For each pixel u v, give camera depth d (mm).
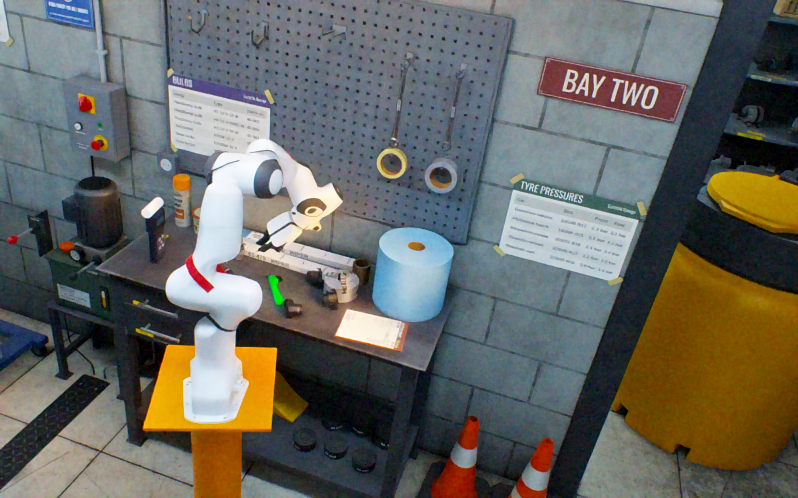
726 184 2736
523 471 2550
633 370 3114
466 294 2450
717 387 2822
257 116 2351
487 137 2125
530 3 1916
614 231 2154
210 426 1755
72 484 2532
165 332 2358
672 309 2859
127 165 2668
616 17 1863
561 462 2672
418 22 2023
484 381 2614
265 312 2175
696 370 2844
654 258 2148
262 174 1661
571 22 1905
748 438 2916
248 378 1929
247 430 1767
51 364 3067
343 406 2797
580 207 2152
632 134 1998
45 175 2836
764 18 1745
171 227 2564
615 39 1890
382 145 2254
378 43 2093
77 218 2592
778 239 2468
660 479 2923
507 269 2348
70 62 2520
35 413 2807
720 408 2860
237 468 2034
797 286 2522
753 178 2837
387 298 2212
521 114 2074
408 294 2169
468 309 2479
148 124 2541
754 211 2526
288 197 2474
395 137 2150
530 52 1979
